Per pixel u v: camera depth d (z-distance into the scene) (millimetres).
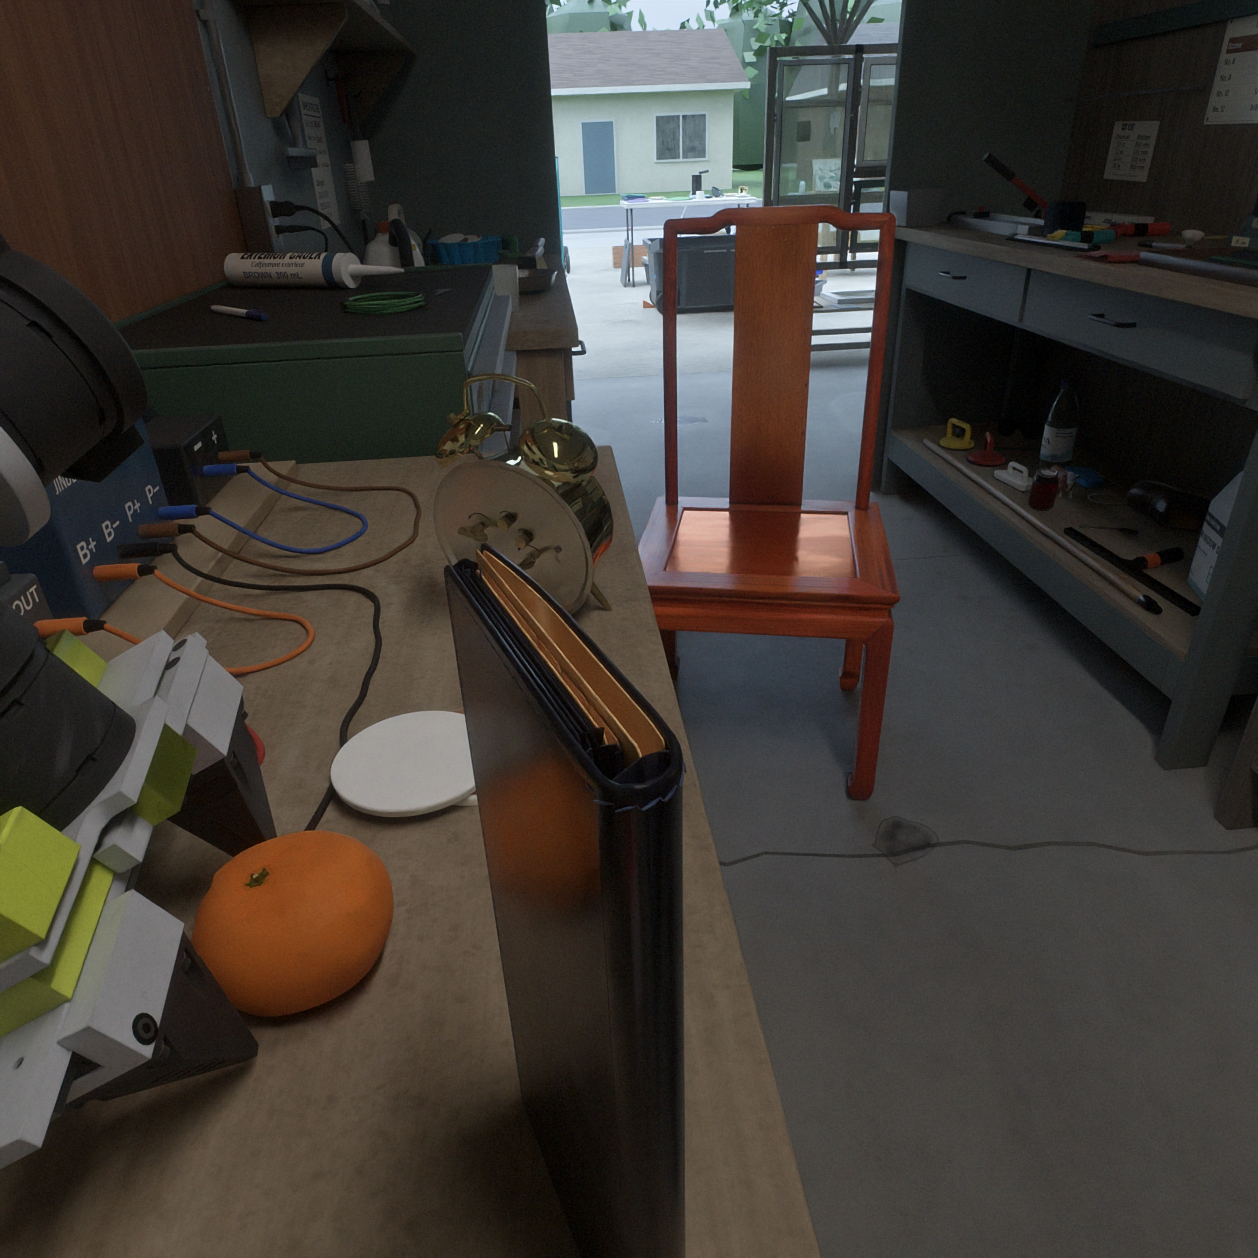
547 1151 252
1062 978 1321
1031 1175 1071
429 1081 288
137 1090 251
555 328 1555
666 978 139
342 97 2240
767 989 1324
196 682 320
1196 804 1652
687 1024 303
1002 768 1769
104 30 1074
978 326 3018
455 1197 255
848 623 1511
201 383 873
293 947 290
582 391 4742
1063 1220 1024
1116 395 2630
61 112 963
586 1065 171
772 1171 258
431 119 2588
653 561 1628
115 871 251
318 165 2069
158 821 262
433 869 374
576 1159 207
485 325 1185
